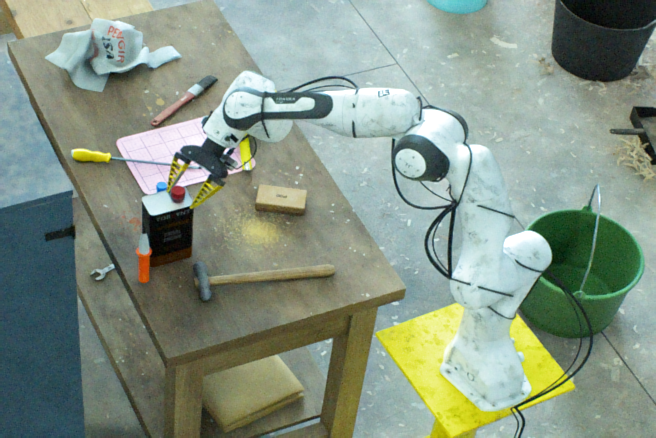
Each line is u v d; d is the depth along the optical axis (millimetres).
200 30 4092
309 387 4041
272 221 3607
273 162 3750
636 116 5212
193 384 3484
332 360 3776
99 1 4410
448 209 3076
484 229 3083
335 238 3584
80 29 4055
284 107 3142
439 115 3112
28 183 2822
